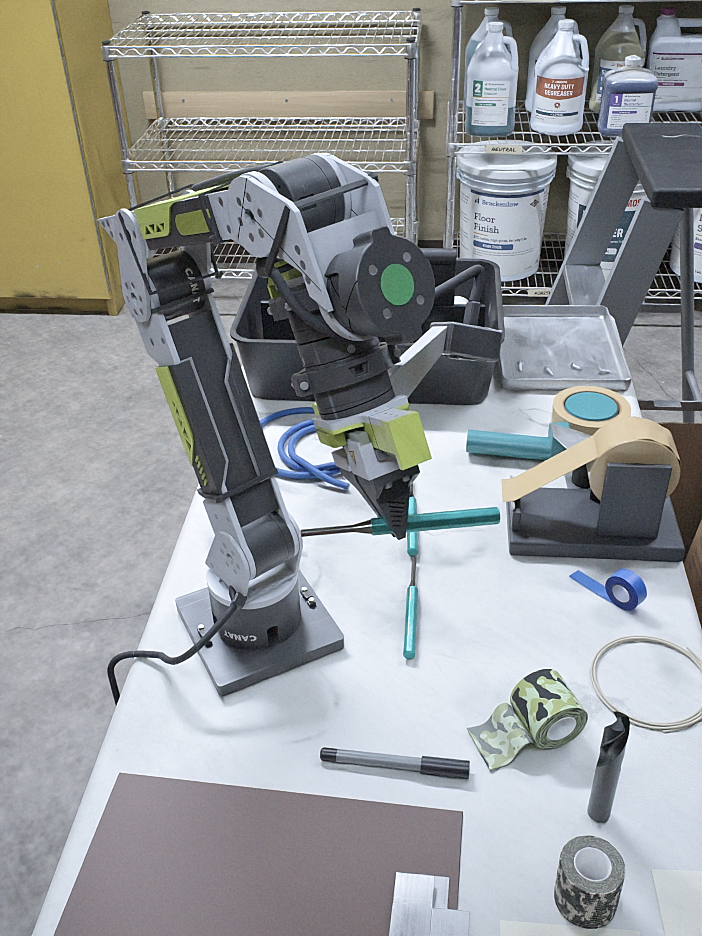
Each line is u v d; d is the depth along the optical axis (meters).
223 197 0.652
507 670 0.962
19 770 1.749
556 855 0.796
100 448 2.592
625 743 0.758
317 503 1.192
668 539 1.085
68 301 3.258
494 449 1.240
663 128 1.834
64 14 2.713
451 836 0.810
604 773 0.779
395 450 0.593
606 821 0.821
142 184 3.419
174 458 2.544
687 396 2.200
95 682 1.916
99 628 2.039
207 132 3.284
